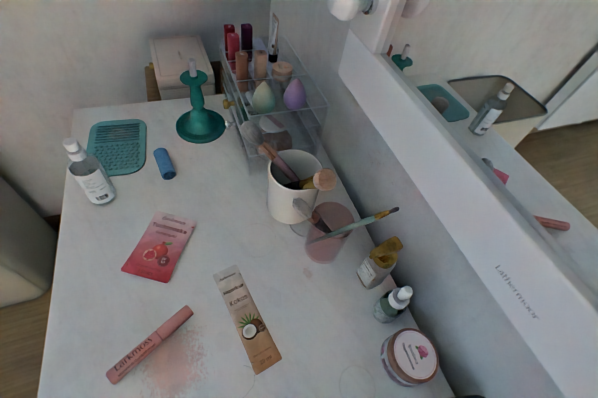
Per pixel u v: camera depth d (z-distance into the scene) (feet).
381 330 1.474
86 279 1.451
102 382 1.222
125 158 1.901
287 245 1.690
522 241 0.846
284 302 1.500
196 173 1.914
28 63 2.657
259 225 1.745
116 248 1.560
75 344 1.289
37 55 2.633
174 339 1.341
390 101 1.273
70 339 1.297
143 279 1.483
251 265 1.595
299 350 1.378
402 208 1.578
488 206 0.926
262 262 1.612
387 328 1.484
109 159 1.879
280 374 1.312
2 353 3.277
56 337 1.296
